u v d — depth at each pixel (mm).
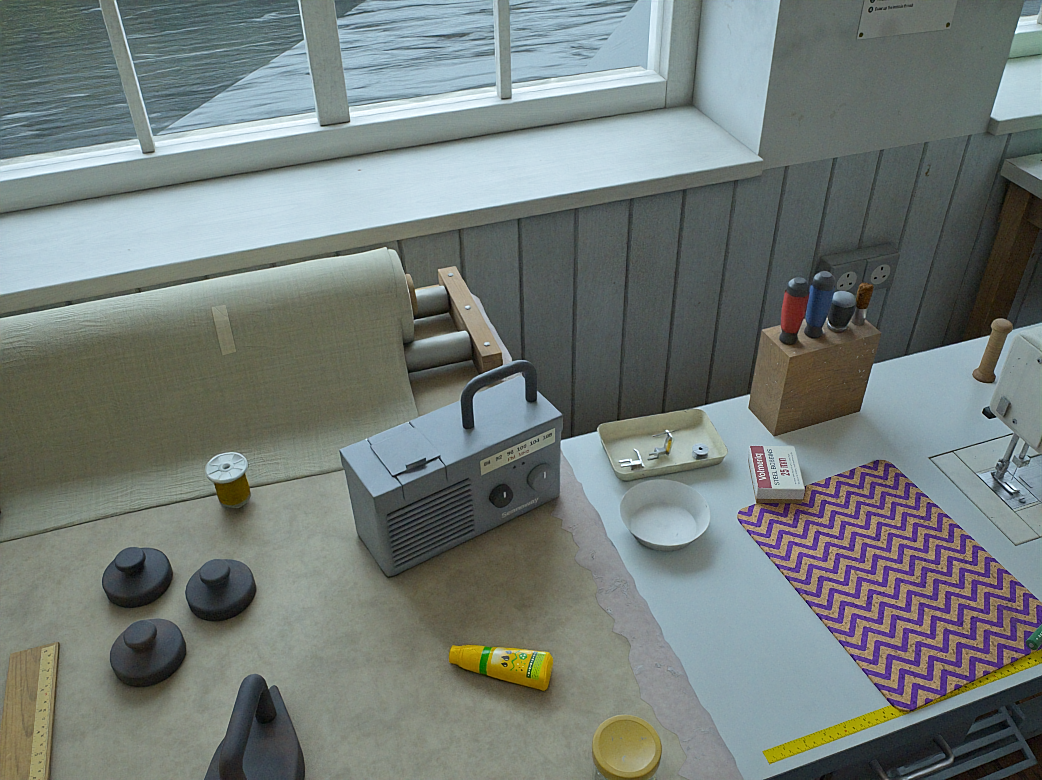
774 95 1655
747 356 2041
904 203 1920
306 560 1054
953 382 1447
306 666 941
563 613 989
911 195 1920
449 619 985
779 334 1306
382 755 862
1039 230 2110
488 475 1026
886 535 1191
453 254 1637
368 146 1748
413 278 1640
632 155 1727
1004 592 1113
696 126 1831
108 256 1470
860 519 1215
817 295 1250
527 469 1059
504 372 1010
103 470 1174
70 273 1431
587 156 1728
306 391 1247
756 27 1632
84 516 1114
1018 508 1229
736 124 1773
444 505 1006
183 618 992
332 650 957
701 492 1267
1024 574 1140
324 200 1607
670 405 2054
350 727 886
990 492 1254
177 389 1201
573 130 1825
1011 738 1743
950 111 1811
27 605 1008
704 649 1065
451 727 884
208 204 1606
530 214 1609
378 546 1004
